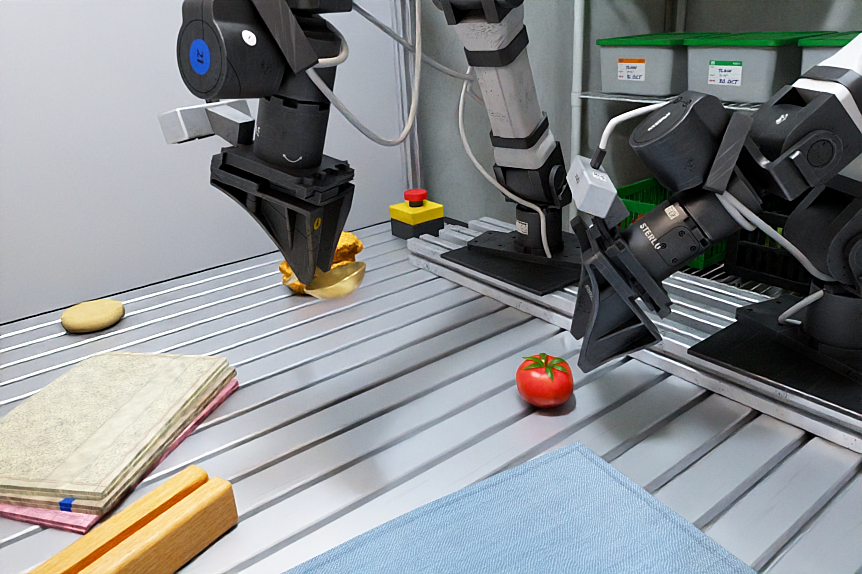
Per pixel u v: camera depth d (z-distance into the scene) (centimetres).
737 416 62.7
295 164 54.2
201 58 45.9
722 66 143.4
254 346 81.2
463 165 161.7
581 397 67.1
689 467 58.1
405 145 123.5
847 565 45.9
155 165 98.1
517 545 49.0
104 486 54.3
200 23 45.2
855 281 57.0
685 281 83.3
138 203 98.1
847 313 59.6
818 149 52.3
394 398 68.7
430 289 95.0
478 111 160.3
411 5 114.2
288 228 55.7
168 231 101.9
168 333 86.4
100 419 63.6
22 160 87.6
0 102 84.5
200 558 49.6
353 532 51.2
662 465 56.7
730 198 53.3
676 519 50.6
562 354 75.5
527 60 76.5
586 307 65.8
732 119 52.5
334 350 79.5
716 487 53.9
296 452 61.8
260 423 65.7
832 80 52.5
